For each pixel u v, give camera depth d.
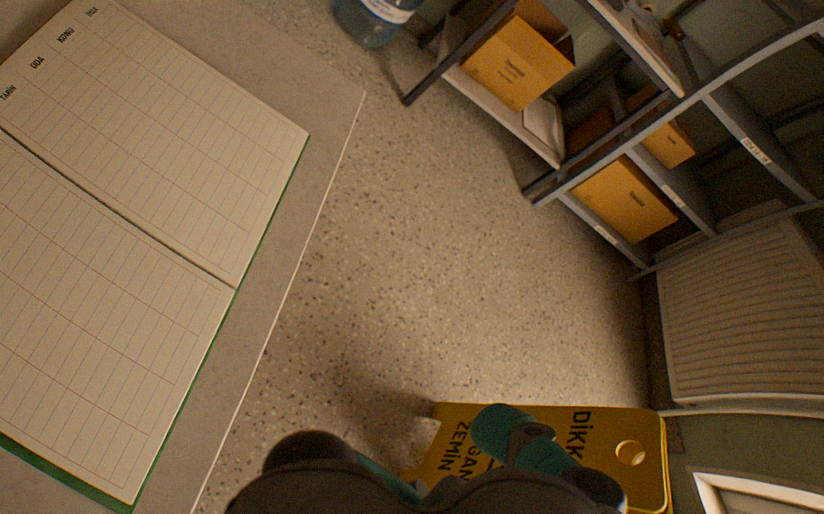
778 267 1.535
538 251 1.903
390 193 1.693
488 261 1.740
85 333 0.374
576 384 1.620
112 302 0.399
